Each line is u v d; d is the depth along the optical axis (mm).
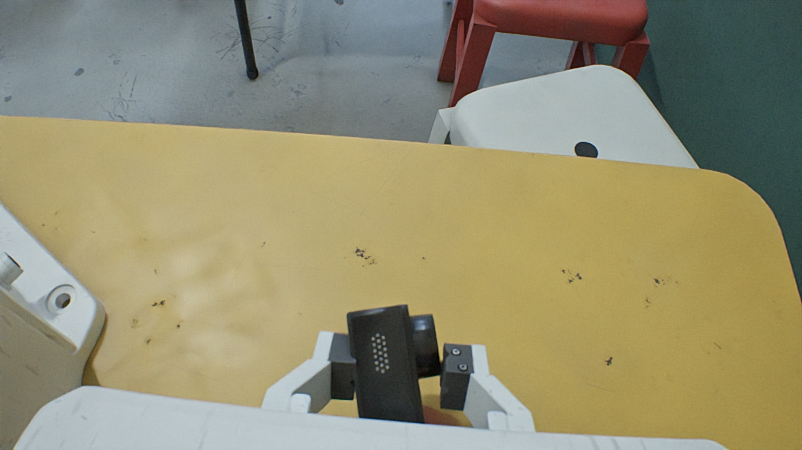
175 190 309
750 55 769
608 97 726
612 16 814
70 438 129
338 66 1362
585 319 277
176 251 290
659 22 1060
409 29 1441
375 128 1263
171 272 283
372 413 174
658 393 258
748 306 283
